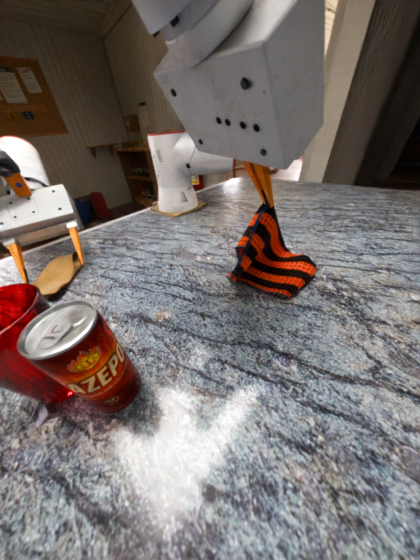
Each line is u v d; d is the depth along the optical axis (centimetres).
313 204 61.8
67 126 268.8
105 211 309.5
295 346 24.0
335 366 21.7
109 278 39.0
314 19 10.9
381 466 15.4
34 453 17.9
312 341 24.4
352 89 118.7
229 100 14.6
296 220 53.3
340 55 109.3
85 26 241.8
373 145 226.7
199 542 13.3
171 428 18.5
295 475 15.4
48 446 18.2
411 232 43.2
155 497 15.1
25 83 227.5
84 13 224.1
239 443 17.2
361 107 143.4
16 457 17.8
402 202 57.0
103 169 320.6
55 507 15.1
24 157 40.2
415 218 48.3
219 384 21.3
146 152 266.1
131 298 33.7
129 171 340.2
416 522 13.2
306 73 12.5
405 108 279.1
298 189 75.9
